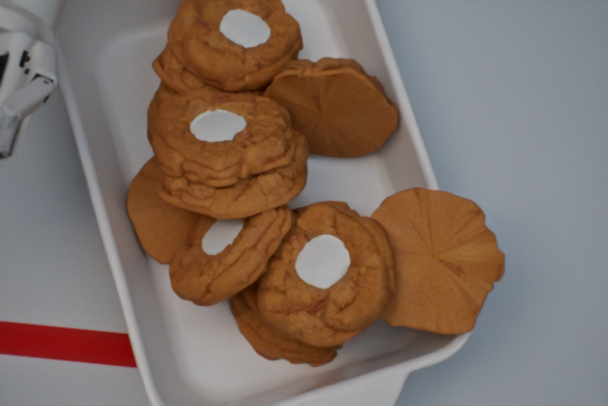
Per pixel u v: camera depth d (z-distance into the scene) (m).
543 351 1.043
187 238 0.999
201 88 1.027
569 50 1.106
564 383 1.037
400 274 0.963
